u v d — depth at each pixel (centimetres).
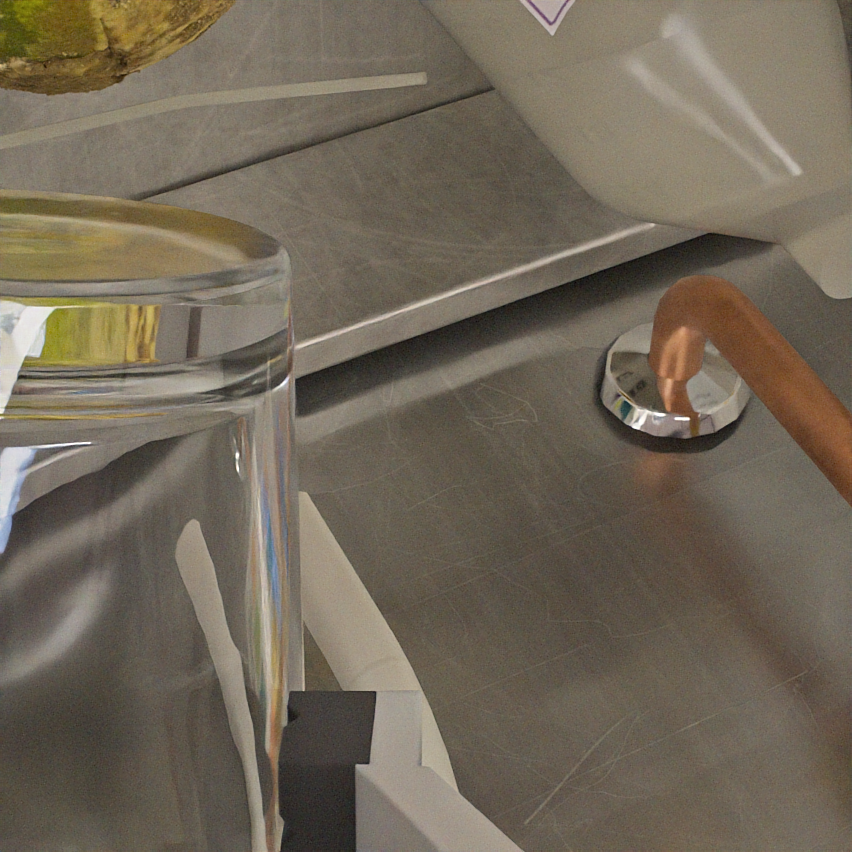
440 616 55.4
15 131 59.8
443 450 59.8
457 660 54.4
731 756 52.3
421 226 63.3
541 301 64.4
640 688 53.8
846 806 51.3
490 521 57.9
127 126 61.8
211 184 64.6
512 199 64.3
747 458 59.7
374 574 56.4
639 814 51.1
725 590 56.2
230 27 61.0
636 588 56.2
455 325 63.6
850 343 63.2
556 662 54.4
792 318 64.0
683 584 56.3
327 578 33.3
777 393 53.9
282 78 63.5
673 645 54.8
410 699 20.2
